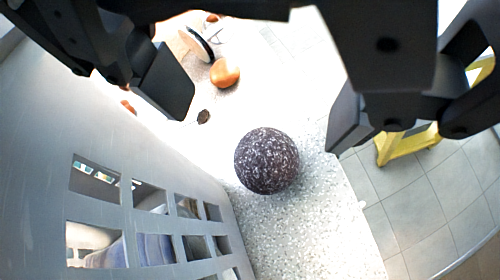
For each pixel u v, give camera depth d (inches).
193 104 13.84
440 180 27.80
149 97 2.67
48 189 2.00
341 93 2.66
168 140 13.91
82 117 3.29
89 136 3.34
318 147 8.37
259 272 7.58
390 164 34.86
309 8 62.35
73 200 2.42
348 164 39.62
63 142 2.62
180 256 4.35
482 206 19.98
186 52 17.58
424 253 24.79
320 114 46.87
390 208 32.01
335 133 2.66
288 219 7.91
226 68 11.18
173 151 7.04
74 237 9.11
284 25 65.02
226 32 15.49
